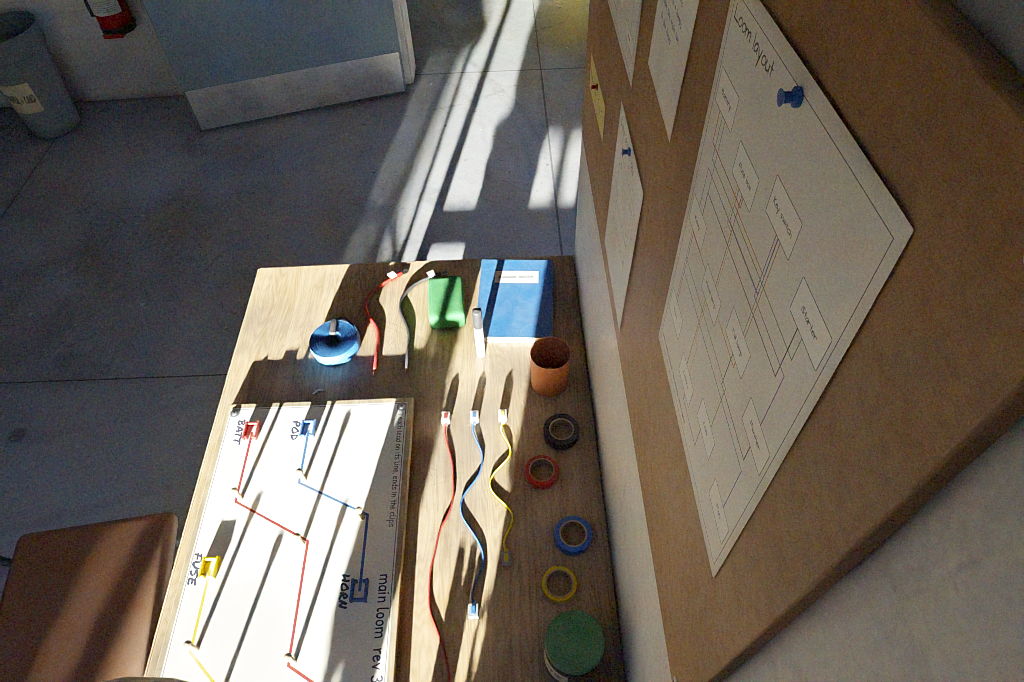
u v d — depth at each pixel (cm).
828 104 24.6
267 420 114.0
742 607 37.0
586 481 106.9
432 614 94.4
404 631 93.0
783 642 34.1
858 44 22.4
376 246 252.8
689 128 44.0
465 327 127.9
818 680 30.0
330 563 97.9
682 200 46.6
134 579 127.1
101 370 218.7
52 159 296.2
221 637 91.5
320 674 88.2
